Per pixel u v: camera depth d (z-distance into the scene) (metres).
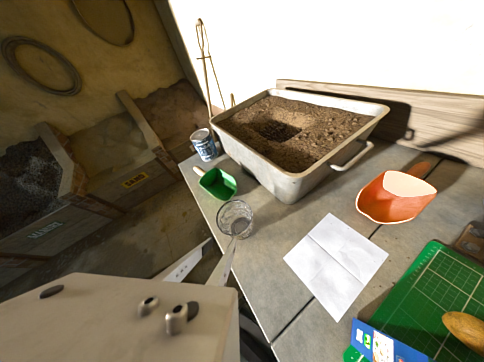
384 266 0.243
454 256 0.230
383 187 0.327
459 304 0.198
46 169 1.351
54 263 1.378
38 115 1.332
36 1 1.018
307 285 0.251
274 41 0.561
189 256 0.129
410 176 0.273
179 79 1.774
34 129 1.370
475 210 0.264
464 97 0.278
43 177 1.339
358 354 0.191
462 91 0.290
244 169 0.489
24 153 1.354
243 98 0.983
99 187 1.296
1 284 1.317
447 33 0.268
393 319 0.203
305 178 0.271
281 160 0.316
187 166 0.583
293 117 0.453
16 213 1.283
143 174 1.446
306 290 0.247
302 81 0.539
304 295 0.243
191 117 1.716
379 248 0.261
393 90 0.353
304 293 0.245
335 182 0.372
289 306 0.239
